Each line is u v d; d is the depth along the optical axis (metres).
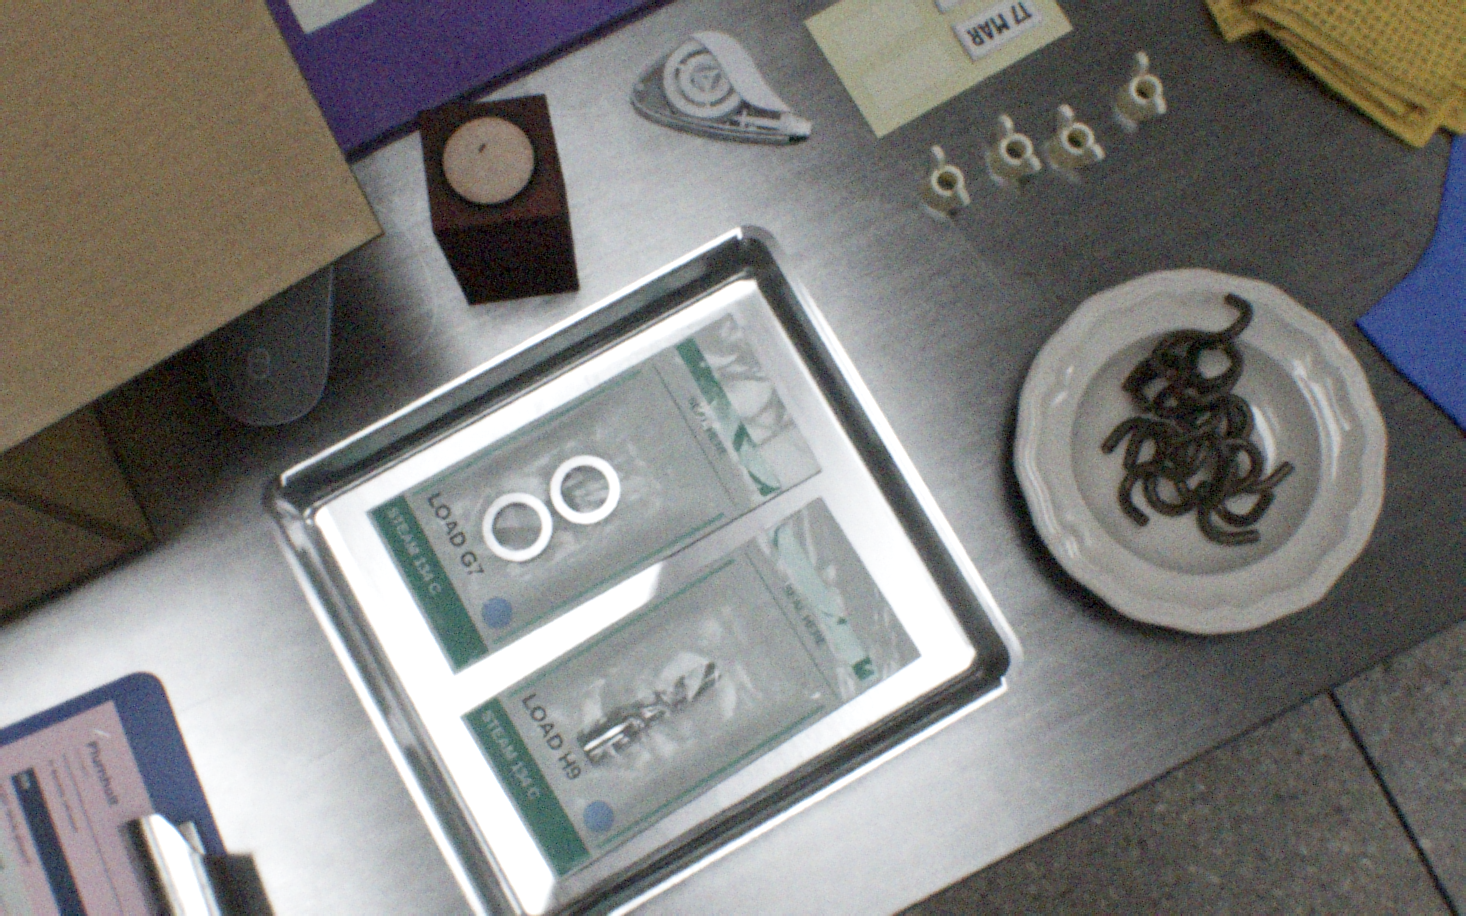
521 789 0.747
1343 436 0.758
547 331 0.753
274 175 0.568
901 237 0.799
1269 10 0.803
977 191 0.804
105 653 0.759
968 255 0.798
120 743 0.748
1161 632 0.768
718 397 0.779
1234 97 0.815
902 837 0.750
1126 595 0.738
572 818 0.746
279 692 0.757
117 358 0.573
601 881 0.744
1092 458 0.774
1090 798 0.755
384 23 0.796
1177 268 0.799
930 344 0.790
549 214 0.678
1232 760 1.649
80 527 0.673
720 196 0.802
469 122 0.682
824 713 0.755
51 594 0.763
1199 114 0.813
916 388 0.787
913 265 0.797
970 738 0.759
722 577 0.761
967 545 0.774
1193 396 0.737
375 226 0.561
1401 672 1.667
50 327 0.578
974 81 0.812
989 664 0.757
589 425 0.758
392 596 0.764
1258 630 0.769
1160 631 0.769
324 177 0.565
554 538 0.767
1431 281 0.797
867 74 0.812
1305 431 0.767
